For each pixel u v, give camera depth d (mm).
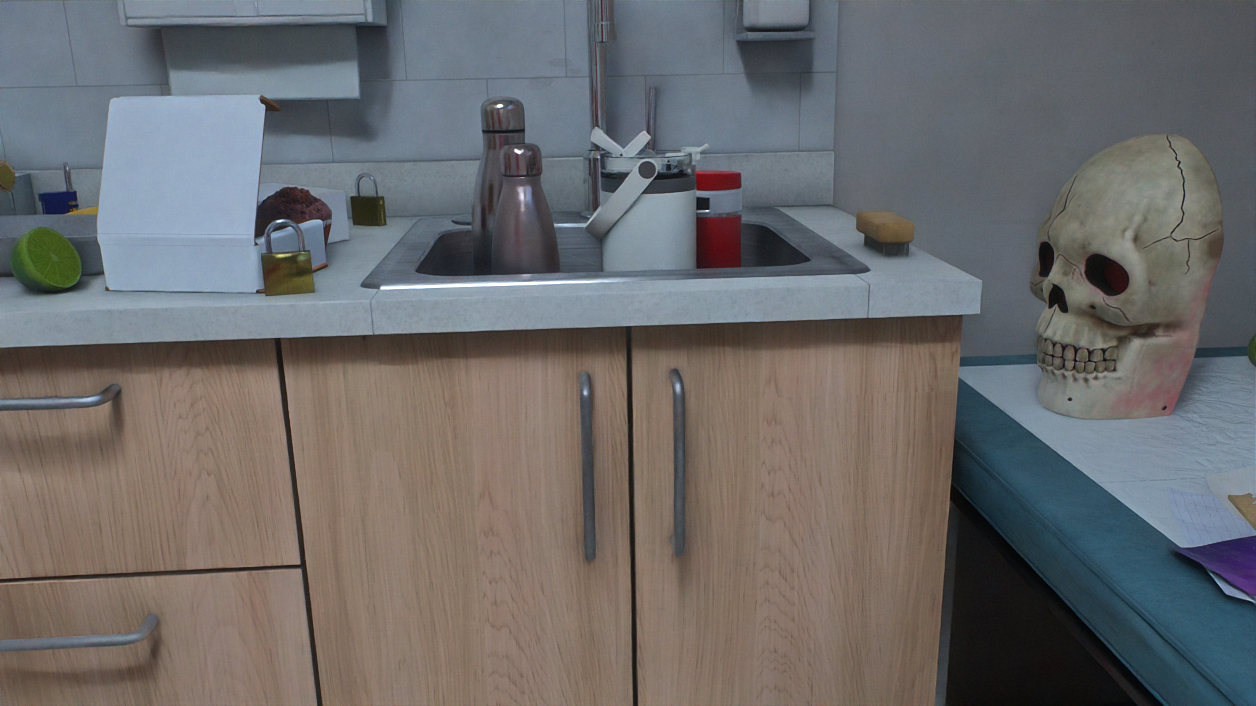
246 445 910
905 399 941
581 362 910
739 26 1306
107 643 910
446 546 949
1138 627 753
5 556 923
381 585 956
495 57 1302
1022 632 1594
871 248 1045
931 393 941
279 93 1252
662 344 911
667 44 1312
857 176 1383
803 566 980
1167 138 1091
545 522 950
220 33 1224
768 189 1363
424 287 906
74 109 1285
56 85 1276
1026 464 1019
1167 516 897
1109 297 1081
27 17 1252
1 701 961
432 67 1300
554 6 1290
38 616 941
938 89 1359
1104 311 1083
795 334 916
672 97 1330
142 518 922
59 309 847
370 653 974
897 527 976
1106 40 1356
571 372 912
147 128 906
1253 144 1408
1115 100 1379
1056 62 1359
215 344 883
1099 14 1346
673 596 979
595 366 912
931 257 1000
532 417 921
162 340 857
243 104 895
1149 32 1357
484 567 958
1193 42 1365
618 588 973
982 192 1400
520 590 967
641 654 994
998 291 1440
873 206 1395
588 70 1238
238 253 884
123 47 1269
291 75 1245
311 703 984
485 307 868
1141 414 1136
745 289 880
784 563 978
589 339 905
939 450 957
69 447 899
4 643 906
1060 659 1612
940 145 1379
